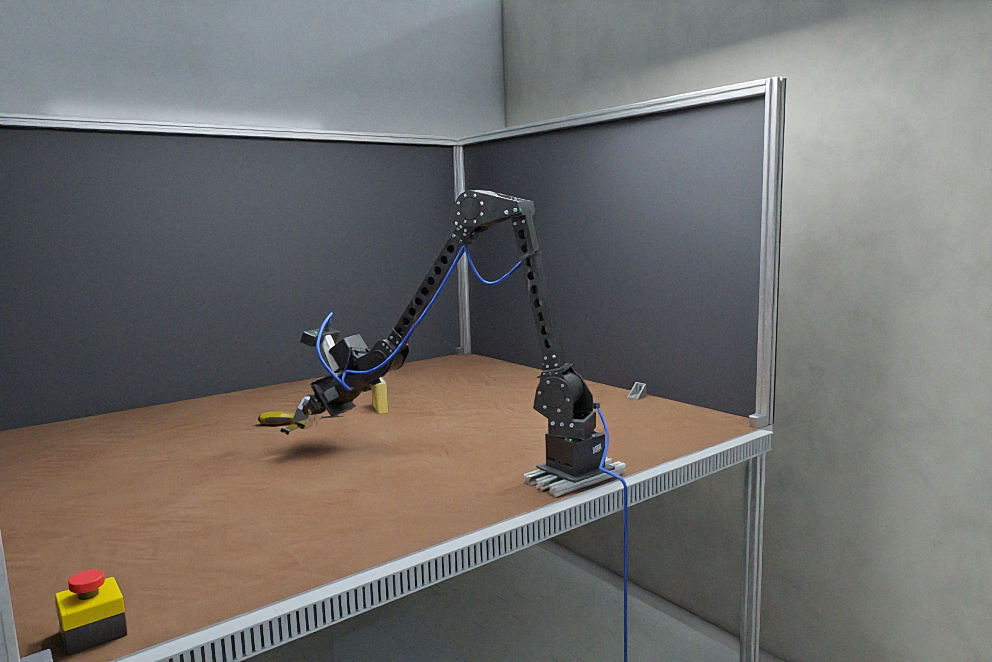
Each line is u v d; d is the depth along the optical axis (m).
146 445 1.687
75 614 0.865
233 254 2.153
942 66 1.651
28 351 1.859
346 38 2.497
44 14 1.958
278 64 2.363
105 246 1.941
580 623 2.022
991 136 1.591
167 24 2.147
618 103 2.447
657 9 2.270
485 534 1.169
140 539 1.181
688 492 2.410
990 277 1.625
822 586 2.055
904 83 1.720
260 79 2.333
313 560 1.090
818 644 2.088
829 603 2.044
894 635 1.904
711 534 2.353
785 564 2.144
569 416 1.335
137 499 1.354
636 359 2.041
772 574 2.184
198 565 1.085
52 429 1.845
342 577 1.036
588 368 2.205
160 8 2.131
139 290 2.005
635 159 1.954
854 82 1.813
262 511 1.281
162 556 1.118
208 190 2.089
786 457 2.097
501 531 1.178
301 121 2.432
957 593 1.764
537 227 2.315
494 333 2.575
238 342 2.192
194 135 2.048
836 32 1.833
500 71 2.916
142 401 2.042
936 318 1.726
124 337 1.995
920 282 1.745
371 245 2.434
